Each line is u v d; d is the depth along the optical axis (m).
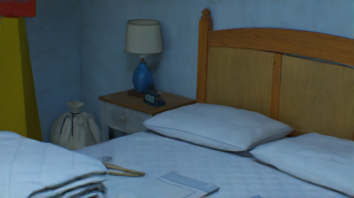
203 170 3.521
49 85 5.002
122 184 3.318
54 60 4.993
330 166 3.307
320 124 3.967
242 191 3.280
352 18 3.796
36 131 4.449
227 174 3.475
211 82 4.391
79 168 2.933
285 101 4.084
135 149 3.775
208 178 3.412
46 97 5.003
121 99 4.481
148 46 4.421
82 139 4.739
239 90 4.271
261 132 3.783
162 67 4.675
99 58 5.023
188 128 3.843
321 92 3.932
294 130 4.072
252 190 3.309
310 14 3.946
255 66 4.173
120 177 3.397
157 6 4.619
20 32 4.251
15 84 4.277
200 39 4.363
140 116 4.345
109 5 4.882
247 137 3.697
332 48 3.836
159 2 4.603
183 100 4.499
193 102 4.499
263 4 4.123
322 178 3.305
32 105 4.398
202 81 4.405
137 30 4.409
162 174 3.458
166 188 3.241
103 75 5.025
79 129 4.760
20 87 4.275
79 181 2.921
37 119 4.469
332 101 3.899
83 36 5.088
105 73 5.010
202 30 4.343
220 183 3.363
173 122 3.899
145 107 4.335
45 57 4.936
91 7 4.992
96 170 2.975
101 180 2.986
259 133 3.772
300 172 3.395
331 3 3.858
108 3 4.885
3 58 4.266
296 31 3.955
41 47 4.897
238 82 4.266
